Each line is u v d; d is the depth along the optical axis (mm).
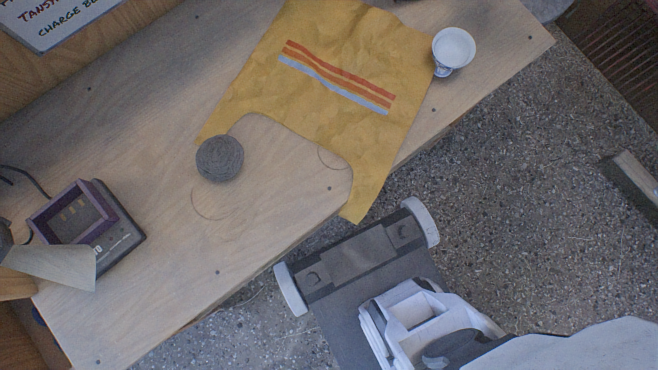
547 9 1157
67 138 809
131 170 799
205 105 822
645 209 1612
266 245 775
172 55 841
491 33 852
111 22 787
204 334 1569
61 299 756
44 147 806
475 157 1690
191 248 773
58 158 802
